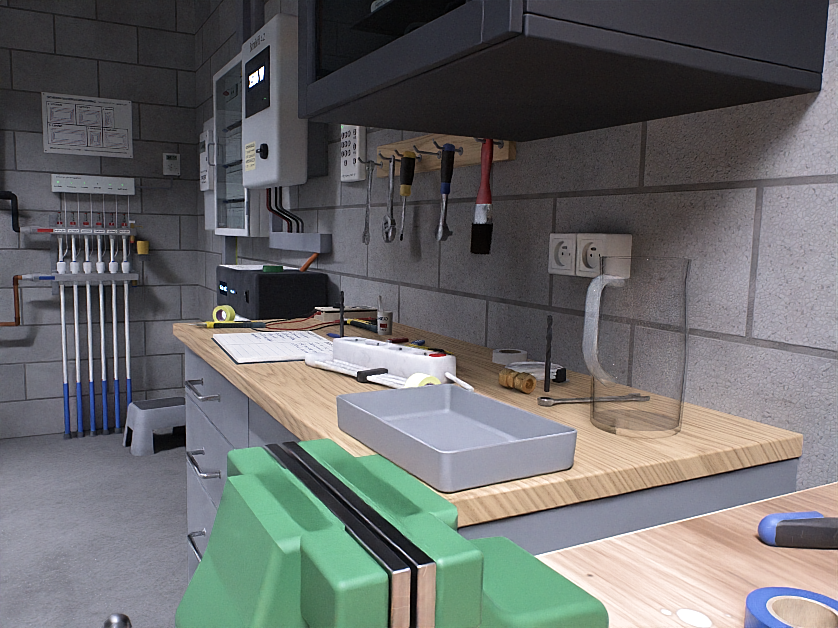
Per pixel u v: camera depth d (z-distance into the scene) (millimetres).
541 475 673
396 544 234
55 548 2459
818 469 823
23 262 3644
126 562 2369
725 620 424
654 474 723
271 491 279
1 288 3611
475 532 629
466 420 847
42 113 3606
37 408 3752
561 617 294
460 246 1510
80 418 3740
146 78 3820
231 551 267
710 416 911
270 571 234
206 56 3668
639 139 1050
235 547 264
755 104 879
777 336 863
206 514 1528
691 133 966
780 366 861
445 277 1571
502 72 744
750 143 887
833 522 521
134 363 3957
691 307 977
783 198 850
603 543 526
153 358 4002
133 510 2804
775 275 863
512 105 933
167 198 3940
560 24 622
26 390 3717
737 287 911
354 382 1069
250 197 2588
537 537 664
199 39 3808
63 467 3283
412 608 223
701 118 951
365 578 212
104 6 3686
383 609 215
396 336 1551
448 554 227
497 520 639
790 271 845
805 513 532
